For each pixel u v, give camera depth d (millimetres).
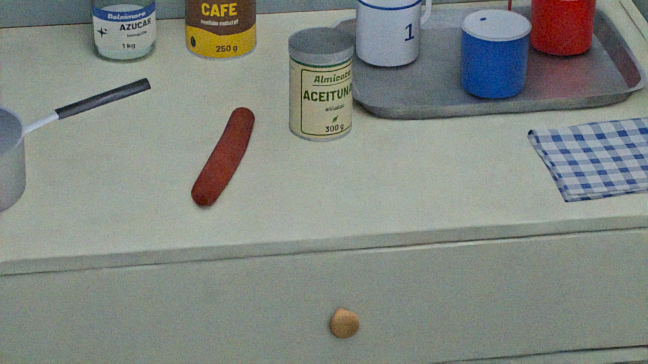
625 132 2176
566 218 2025
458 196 2062
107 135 2173
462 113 2218
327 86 2131
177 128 2189
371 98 2256
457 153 2146
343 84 2141
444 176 2100
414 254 2016
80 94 2259
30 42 2379
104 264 1961
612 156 2132
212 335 2026
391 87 2282
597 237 2042
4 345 1991
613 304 2089
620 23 2448
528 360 2110
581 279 2066
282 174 2100
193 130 2185
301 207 2038
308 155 2138
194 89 2274
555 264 2051
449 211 2035
